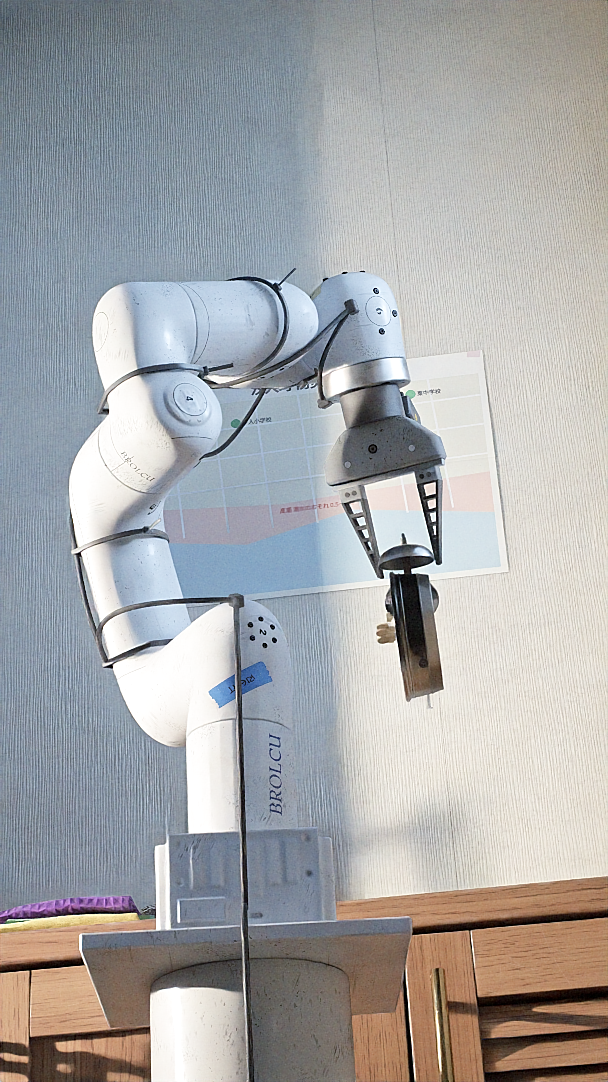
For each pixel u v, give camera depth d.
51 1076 1.473
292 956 1.224
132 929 1.503
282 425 2.159
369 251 2.260
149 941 1.186
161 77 2.437
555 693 1.961
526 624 2.002
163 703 1.421
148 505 1.503
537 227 2.242
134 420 1.430
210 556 2.093
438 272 2.232
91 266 2.308
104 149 2.393
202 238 2.304
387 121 2.350
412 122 2.344
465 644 2.001
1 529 2.149
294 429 2.155
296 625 2.040
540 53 2.367
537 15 2.397
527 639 1.994
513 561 2.039
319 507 2.102
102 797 1.977
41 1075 1.474
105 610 1.487
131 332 1.446
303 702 1.996
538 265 2.216
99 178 2.372
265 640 1.367
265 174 2.338
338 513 2.095
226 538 2.101
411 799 1.928
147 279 2.287
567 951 1.455
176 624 1.497
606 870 1.865
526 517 2.062
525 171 2.283
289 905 1.230
